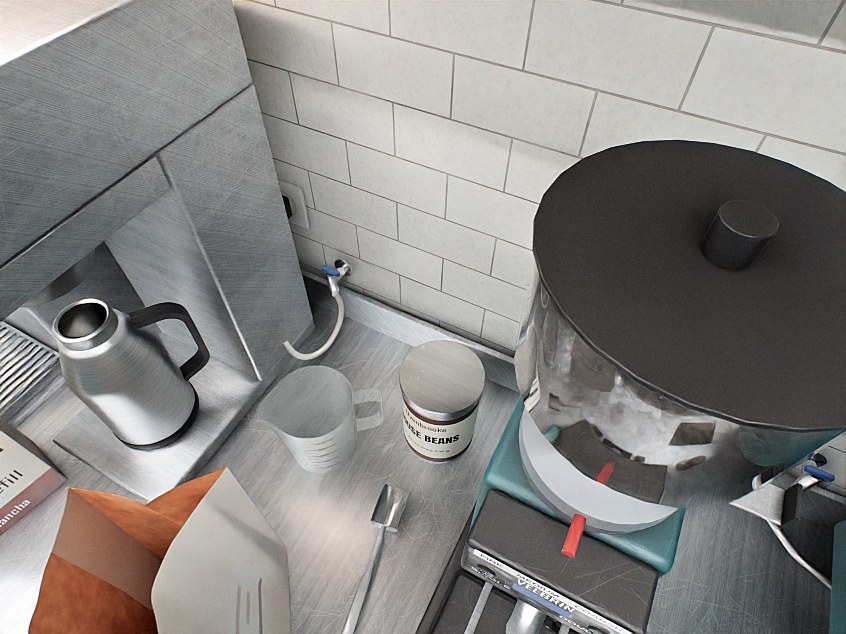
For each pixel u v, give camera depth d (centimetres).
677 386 23.3
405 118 63.8
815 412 22.6
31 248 45.3
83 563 50.9
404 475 81.7
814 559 74.7
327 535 76.2
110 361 66.6
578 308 26.0
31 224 44.5
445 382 71.7
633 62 47.6
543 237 28.9
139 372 69.4
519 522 45.3
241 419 86.8
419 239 78.2
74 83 43.4
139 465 79.3
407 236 79.0
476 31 52.3
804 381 23.5
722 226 26.4
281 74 68.1
